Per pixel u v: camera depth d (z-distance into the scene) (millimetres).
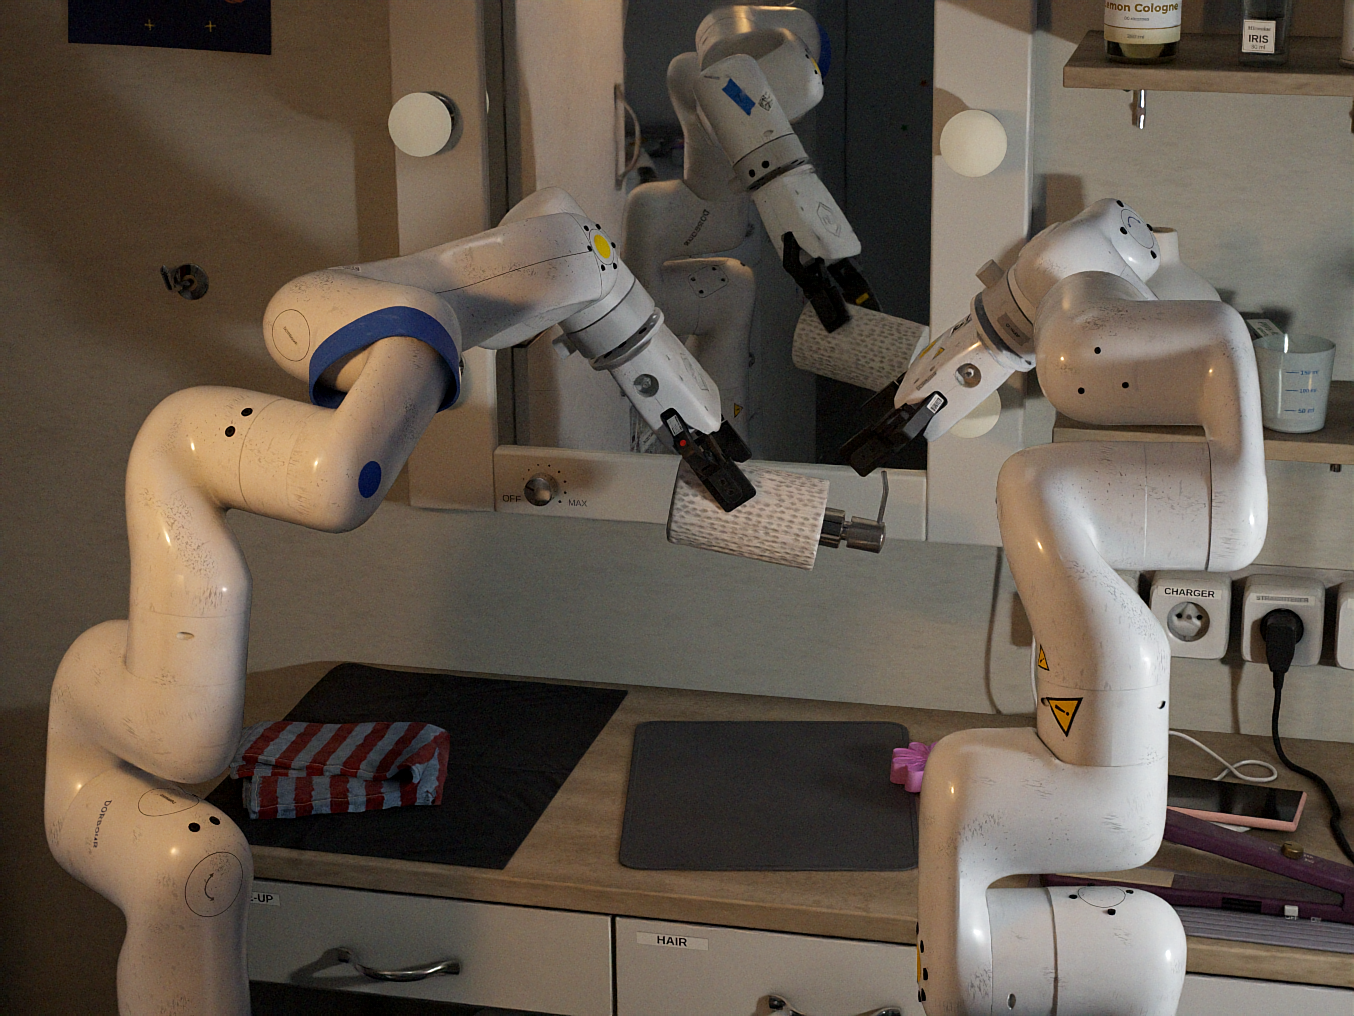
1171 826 2284
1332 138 2470
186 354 2813
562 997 2412
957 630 2704
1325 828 2456
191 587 1889
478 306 2091
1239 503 1762
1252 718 2659
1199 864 2391
